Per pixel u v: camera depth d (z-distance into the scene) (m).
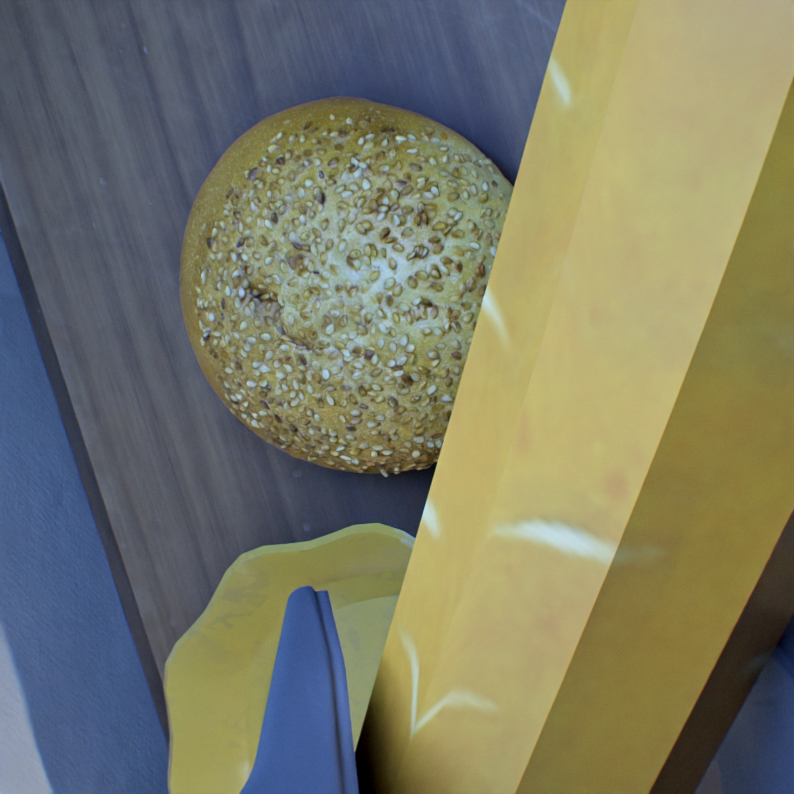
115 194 0.445
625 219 0.134
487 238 0.388
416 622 0.157
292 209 0.392
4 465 0.478
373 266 0.387
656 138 0.131
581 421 0.140
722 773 0.171
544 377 0.142
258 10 0.423
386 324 0.388
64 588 0.488
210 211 0.407
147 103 0.438
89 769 0.481
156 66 0.435
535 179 0.144
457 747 0.152
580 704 0.146
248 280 0.398
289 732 0.145
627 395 0.137
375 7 0.413
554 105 0.142
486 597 0.148
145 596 0.465
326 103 0.405
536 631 0.146
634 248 0.134
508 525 0.146
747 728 0.163
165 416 0.453
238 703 0.448
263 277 0.396
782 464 0.139
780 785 0.156
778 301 0.132
